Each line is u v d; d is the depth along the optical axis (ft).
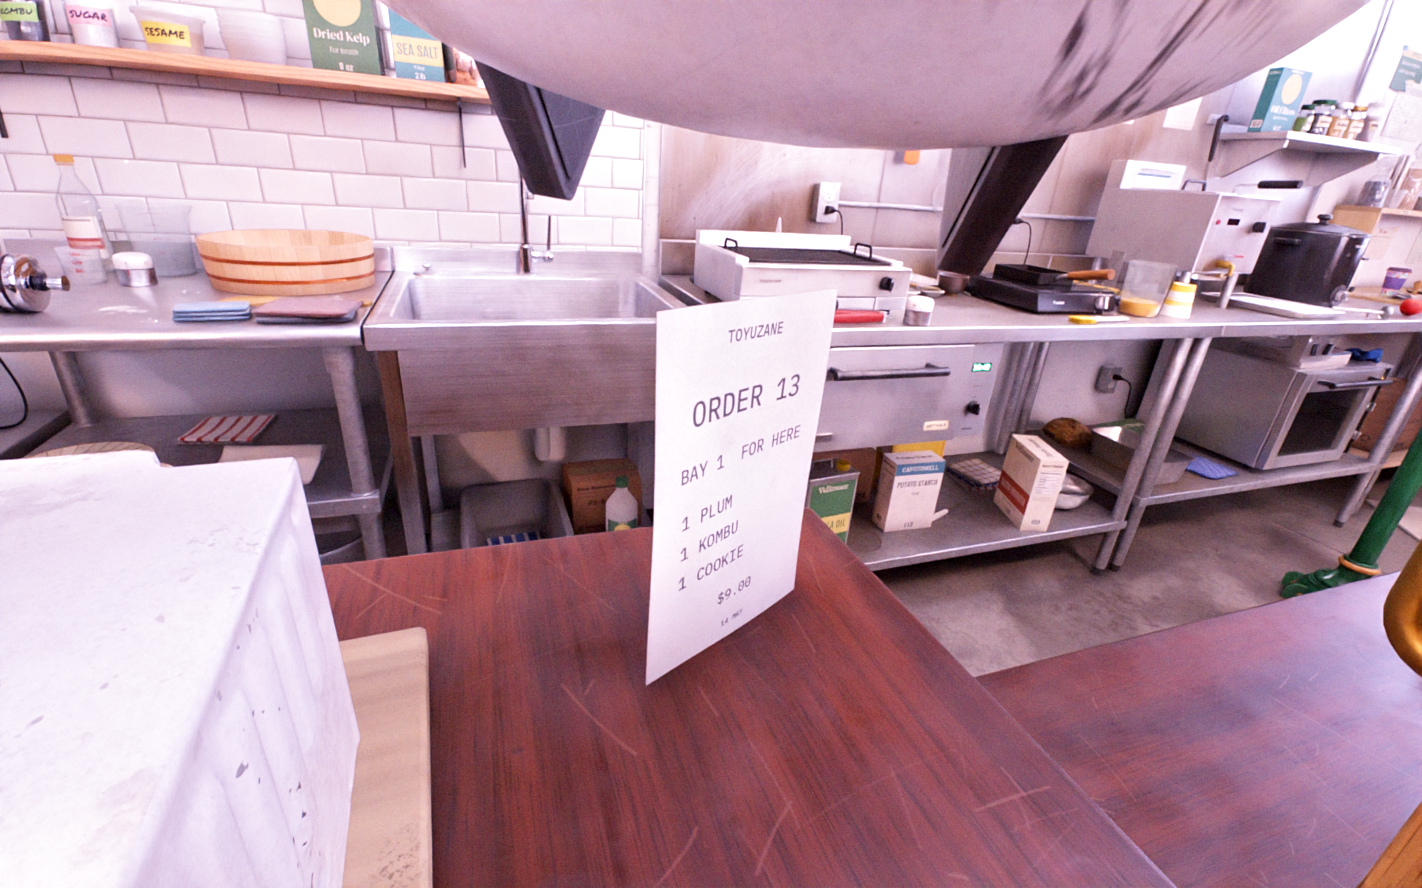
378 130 5.000
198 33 4.429
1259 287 7.604
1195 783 1.111
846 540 6.029
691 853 0.468
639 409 4.569
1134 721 1.234
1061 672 1.347
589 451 6.773
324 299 3.964
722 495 0.601
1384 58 8.363
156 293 4.112
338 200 5.097
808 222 6.538
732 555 0.646
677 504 0.553
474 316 5.490
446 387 4.047
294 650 0.335
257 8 4.480
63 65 4.259
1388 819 1.070
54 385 4.972
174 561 0.293
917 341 4.838
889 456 6.277
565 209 5.703
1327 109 8.356
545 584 0.751
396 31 4.464
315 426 5.247
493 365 4.092
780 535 0.712
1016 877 0.469
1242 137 7.667
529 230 5.672
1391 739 1.237
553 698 0.593
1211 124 7.801
